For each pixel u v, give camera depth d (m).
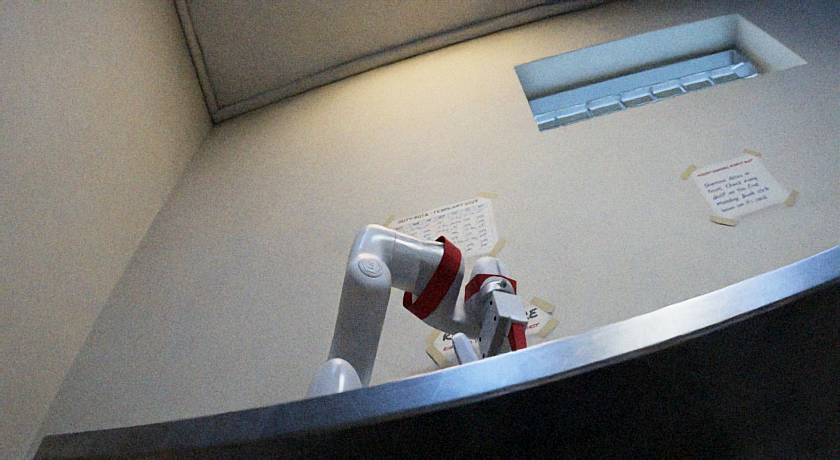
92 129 1.580
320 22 2.354
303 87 2.438
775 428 0.312
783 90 1.371
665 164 1.272
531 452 0.306
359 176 1.662
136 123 1.851
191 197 1.930
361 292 0.795
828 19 1.645
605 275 1.054
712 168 1.203
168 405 1.105
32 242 1.242
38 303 1.230
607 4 2.273
